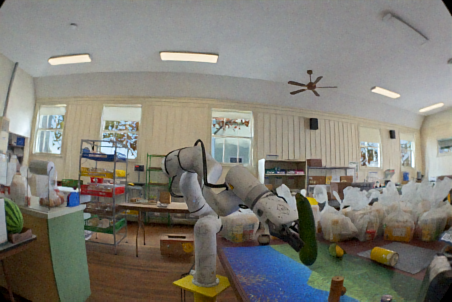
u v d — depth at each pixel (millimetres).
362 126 6738
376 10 2529
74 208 1541
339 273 772
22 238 822
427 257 661
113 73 5293
